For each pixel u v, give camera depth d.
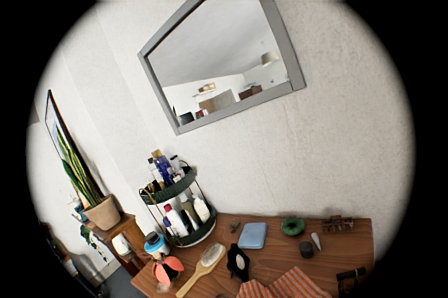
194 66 0.561
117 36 0.707
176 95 0.657
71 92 0.670
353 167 0.453
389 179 0.410
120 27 0.674
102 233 0.799
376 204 0.455
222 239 0.667
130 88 0.813
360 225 0.458
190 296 0.475
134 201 0.781
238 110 0.534
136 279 0.619
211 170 0.763
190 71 0.577
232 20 0.436
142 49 0.627
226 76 0.519
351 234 0.448
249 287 0.433
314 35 0.372
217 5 0.436
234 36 0.454
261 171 0.625
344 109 0.408
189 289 0.501
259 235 0.582
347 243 0.429
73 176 0.775
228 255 0.467
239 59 0.476
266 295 0.381
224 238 0.668
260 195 0.678
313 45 0.383
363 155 0.426
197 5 0.462
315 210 0.577
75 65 0.634
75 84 0.630
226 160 0.691
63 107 0.815
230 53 0.481
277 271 0.450
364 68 0.347
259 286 0.421
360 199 0.477
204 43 0.507
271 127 0.533
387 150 0.388
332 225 0.484
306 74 0.420
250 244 0.564
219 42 0.483
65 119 0.873
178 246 0.722
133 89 0.803
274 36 0.395
